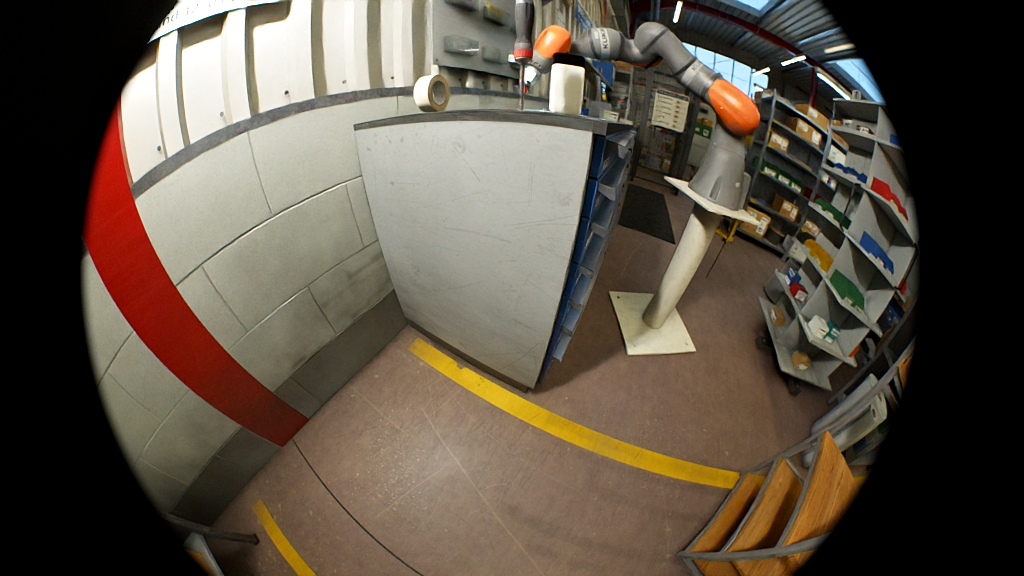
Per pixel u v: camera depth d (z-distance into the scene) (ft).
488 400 2.798
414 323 3.507
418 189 1.824
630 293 4.339
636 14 12.983
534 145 1.173
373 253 2.694
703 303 4.121
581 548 1.308
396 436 2.322
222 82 0.582
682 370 2.965
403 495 1.766
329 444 2.053
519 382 2.745
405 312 3.419
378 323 3.109
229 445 1.073
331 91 1.526
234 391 1.264
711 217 2.272
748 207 6.175
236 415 1.247
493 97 3.497
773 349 2.743
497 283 1.943
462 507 1.740
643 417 2.485
